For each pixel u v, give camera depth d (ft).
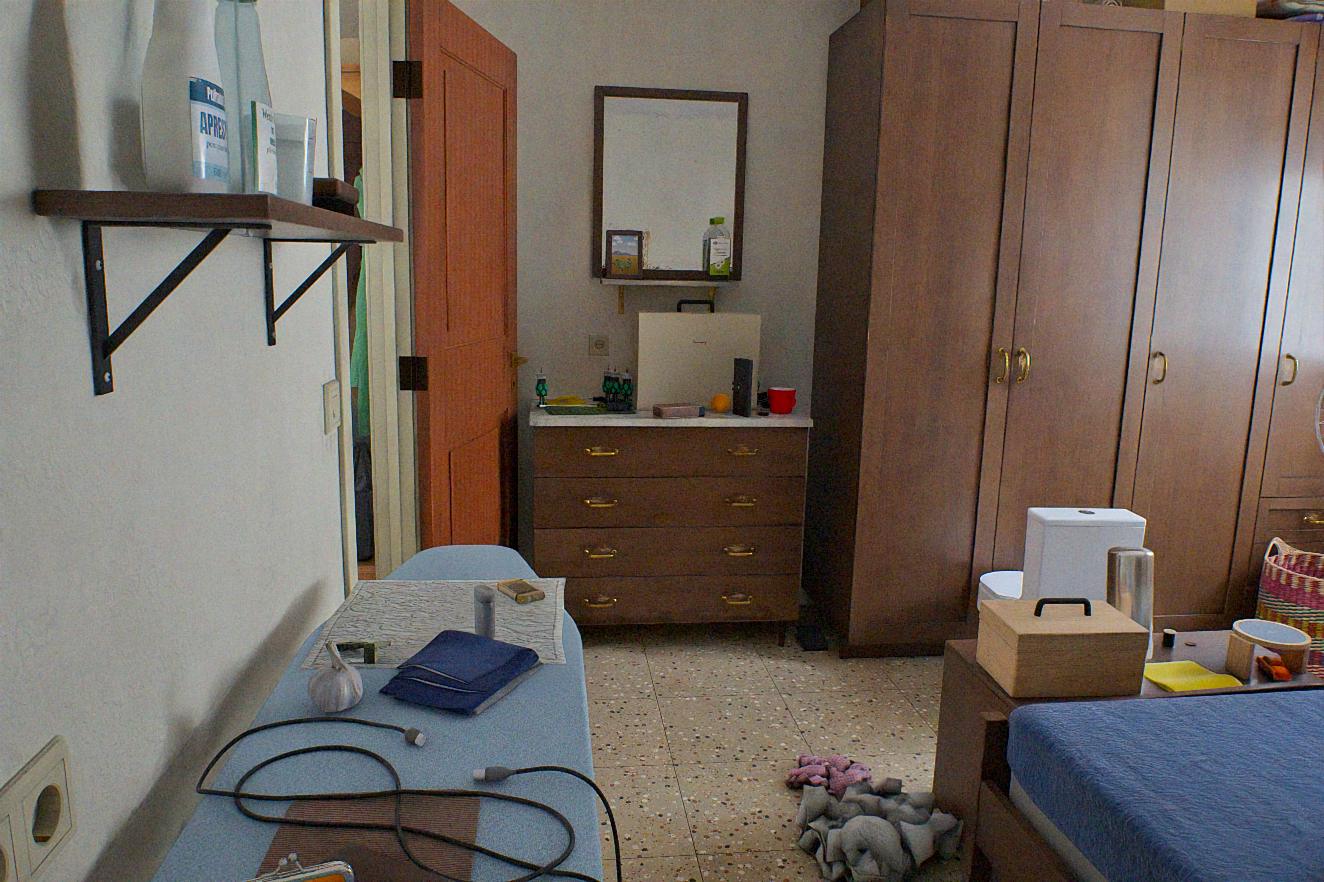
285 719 3.006
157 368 2.735
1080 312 9.935
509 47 10.582
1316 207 10.017
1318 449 10.593
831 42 10.885
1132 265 9.909
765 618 10.594
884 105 9.261
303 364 4.396
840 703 9.458
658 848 7.000
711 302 10.770
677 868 6.766
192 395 3.010
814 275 11.486
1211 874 4.107
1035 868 5.253
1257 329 10.223
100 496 2.380
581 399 11.336
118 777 2.468
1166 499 10.468
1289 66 9.716
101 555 2.385
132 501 2.568
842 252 10.500
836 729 8.912
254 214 2.107
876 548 10.147
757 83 10.984
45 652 2.108
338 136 4.926
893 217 9.478
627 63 10.768
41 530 2.095
